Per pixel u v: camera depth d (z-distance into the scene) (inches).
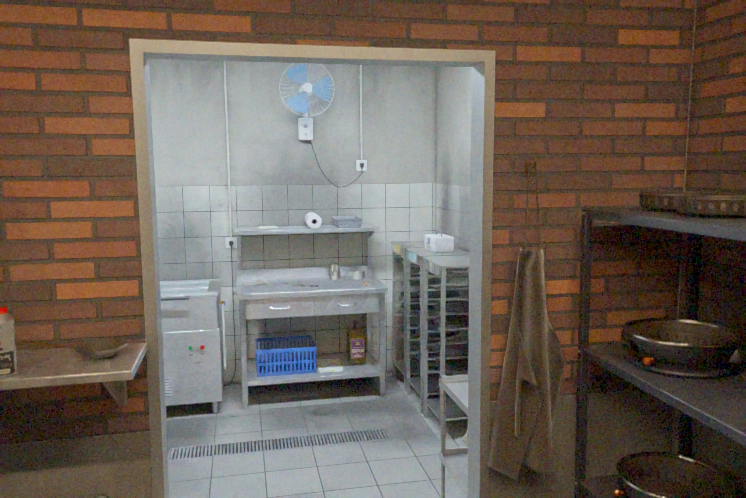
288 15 82.37
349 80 206.33
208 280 201.06
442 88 206.17
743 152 85.48
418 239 217.18
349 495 139.41
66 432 82.85
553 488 98.01
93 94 78.93
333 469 151.17
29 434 82.00
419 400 194.36
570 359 96.06
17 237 79.01
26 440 82.02
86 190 79.91
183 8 79.73
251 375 193.72
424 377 179.78
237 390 204.27
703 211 72.62
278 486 143.56
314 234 209.91
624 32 91.64
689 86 94.64
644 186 95.13
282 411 186.56
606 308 96.36
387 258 215.80
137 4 78.62
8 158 77.93
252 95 200.91
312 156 206.81
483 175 89.84
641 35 92.20
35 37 77.00
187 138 198.57
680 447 96.98
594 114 92.21
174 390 181.15
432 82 211.81
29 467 82.46
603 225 94.71
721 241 89.53
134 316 82.94
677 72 94.14
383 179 212.34
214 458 157.49
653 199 82.82
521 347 89.65
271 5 81.69
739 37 85.69
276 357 206.70
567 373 96.23
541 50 89.51
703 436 94.46
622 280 96.24
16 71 77.02
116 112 79.55
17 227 78.88
